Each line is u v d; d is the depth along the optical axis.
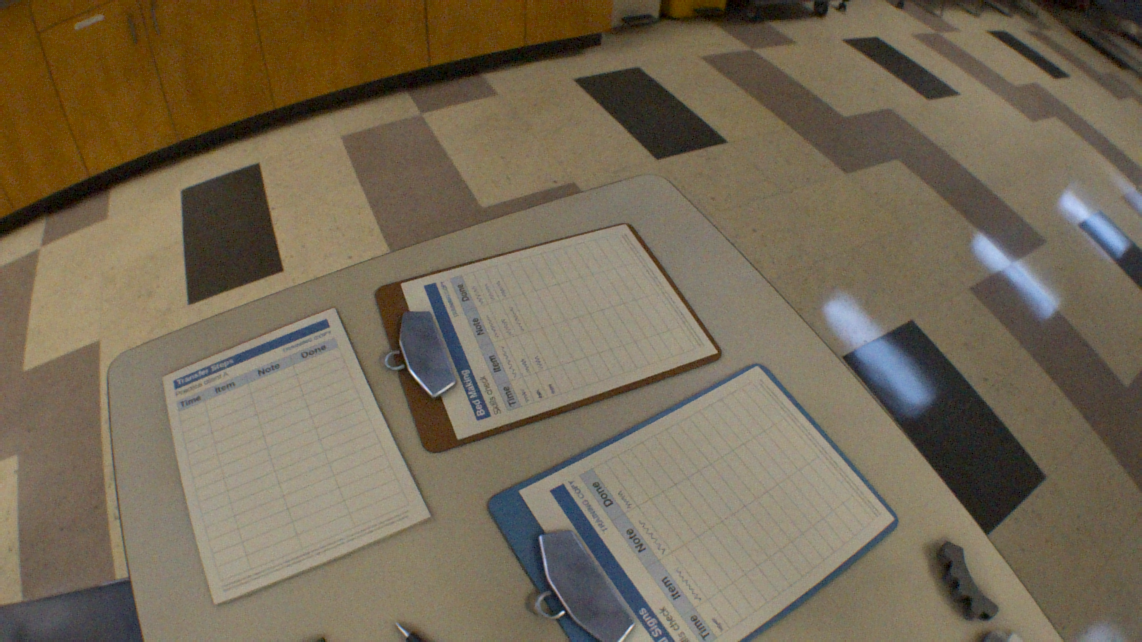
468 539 0.562
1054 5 4.529
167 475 0.577
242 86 2.086
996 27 3.656
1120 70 3.677
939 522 0.574
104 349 1.593
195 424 0.615
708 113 2.434
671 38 2.874
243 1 1.872
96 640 0.698
